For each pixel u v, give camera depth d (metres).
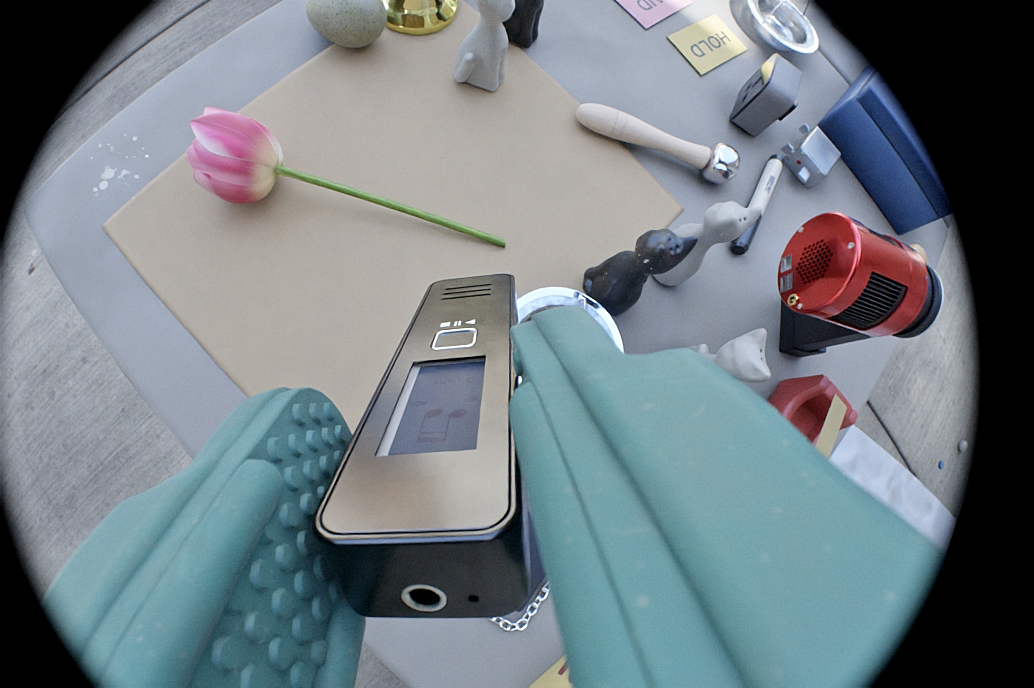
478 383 0.070
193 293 0.345
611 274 0.349
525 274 0.389
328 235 0.366
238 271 0.352
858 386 0.433
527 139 0.405
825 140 0.430
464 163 0.392
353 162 0.378
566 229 0.400
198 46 1.113
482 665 0.345
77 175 0.339
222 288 0.348
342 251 0.367
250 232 0.357
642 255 0.301
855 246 0.260
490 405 0.061
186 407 0.334
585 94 0.422
